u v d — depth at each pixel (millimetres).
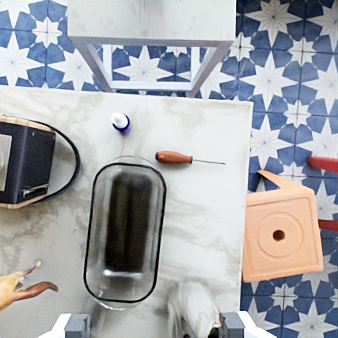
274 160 1328
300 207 881
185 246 575
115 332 576
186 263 576
